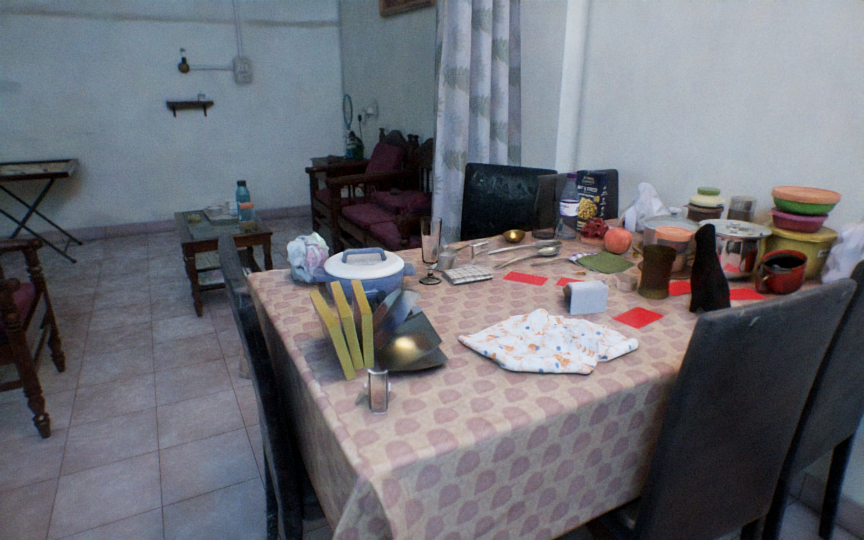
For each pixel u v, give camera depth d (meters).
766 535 1.328
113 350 2.606
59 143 4.083
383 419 0.845
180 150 4.490
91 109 4.112
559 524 0.977
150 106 4.290
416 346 0.989
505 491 0.873
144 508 1.650
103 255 3.991
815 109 1.497
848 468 1.563
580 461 0.947
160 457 1.875
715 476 0.999
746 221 1.581
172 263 3.831
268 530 1.487
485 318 1.204
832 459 1.488
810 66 1.492
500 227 2.190
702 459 0.950
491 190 2.178
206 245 2.885
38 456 1.872
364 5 4.238
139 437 1.978
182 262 3.853
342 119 5.055
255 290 1.369
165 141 4.417
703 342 0.810
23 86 3.880
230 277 0.935
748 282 1.426
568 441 0.913
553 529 0.974
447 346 1.078
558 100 2.274
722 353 0.833
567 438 0.909
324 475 0.934
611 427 0.960
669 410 0.889
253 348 0.926
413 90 3.707
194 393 2.259
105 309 3.065
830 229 1.442
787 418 1.042
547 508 0.946
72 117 4.071
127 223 4.470
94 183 4.271
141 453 1.893
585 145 2.325
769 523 1.316
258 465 1.843
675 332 1.141
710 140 1.797
